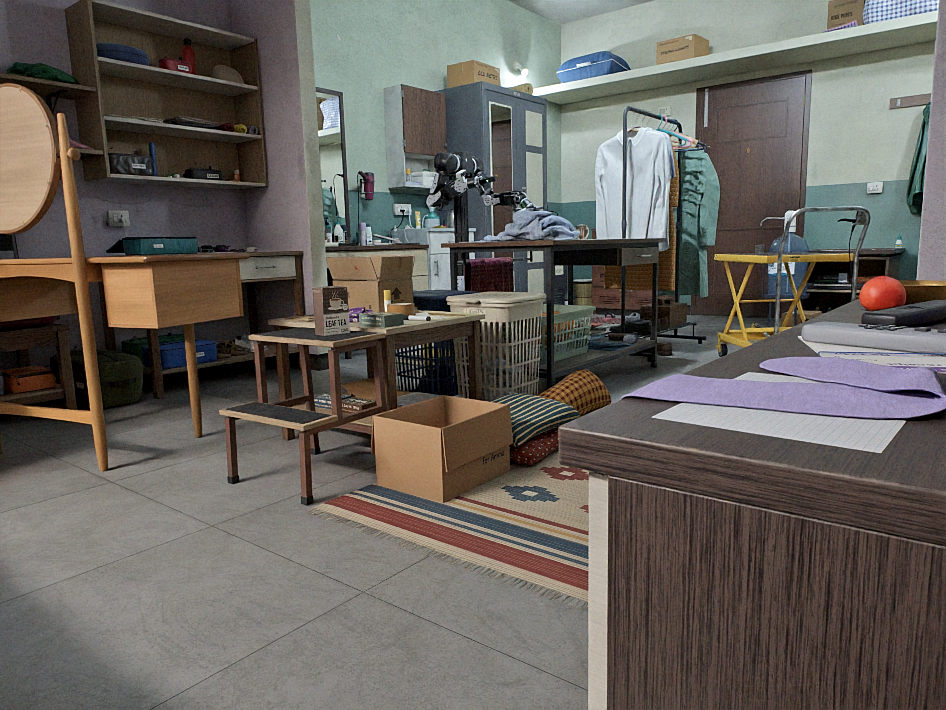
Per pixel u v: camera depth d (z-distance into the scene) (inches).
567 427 16.01
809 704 13.36
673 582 14.82
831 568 12.73
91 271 87.34
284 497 79.11
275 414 79.56
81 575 61.16
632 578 15.45
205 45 157.60
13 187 87.31
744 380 20.25
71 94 132.37
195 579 59.87
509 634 50.21
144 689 44.96
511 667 46.30
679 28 245.09
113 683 45.67
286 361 101.12
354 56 192.65
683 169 185.74
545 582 57.59
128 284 86.42
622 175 158.77
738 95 235.80
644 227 159.74
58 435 108.86
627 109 156.36
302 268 158.90
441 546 64.95
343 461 91.89
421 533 67.87
